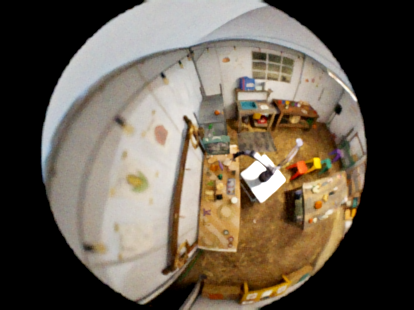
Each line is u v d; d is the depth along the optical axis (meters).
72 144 0.107
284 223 1.257
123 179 0.345
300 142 0.755
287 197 1.511
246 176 1.374
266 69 1.302
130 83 0.346
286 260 0.659
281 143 2.128
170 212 0.693
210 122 1.377
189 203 1.092
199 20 0.159
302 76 0.975
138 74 0.379
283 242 1.015
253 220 1.552
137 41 0.131
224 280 0.851
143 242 0.338
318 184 0.797
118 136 0.335
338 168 0.924
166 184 0.702
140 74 0.387
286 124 2.079
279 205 1.505
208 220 1.211
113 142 0.309
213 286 0.719
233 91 2.070
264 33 0.401
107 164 0.273
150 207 0.496
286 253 0.796
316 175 1.363
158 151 0.646
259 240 1.274
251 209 1.681
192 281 0.931
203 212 1.287
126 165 0.373
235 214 1.159
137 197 0.410
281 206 1.476
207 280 0.923
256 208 1.657
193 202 1.222
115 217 0.251
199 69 1.615
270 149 2.153
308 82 0.993
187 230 0.932
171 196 0.747
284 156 1.953
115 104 0.290
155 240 0.442
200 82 1.891
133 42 0.120
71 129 0.095
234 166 1.502
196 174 1.439
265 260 0.923
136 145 0.452
